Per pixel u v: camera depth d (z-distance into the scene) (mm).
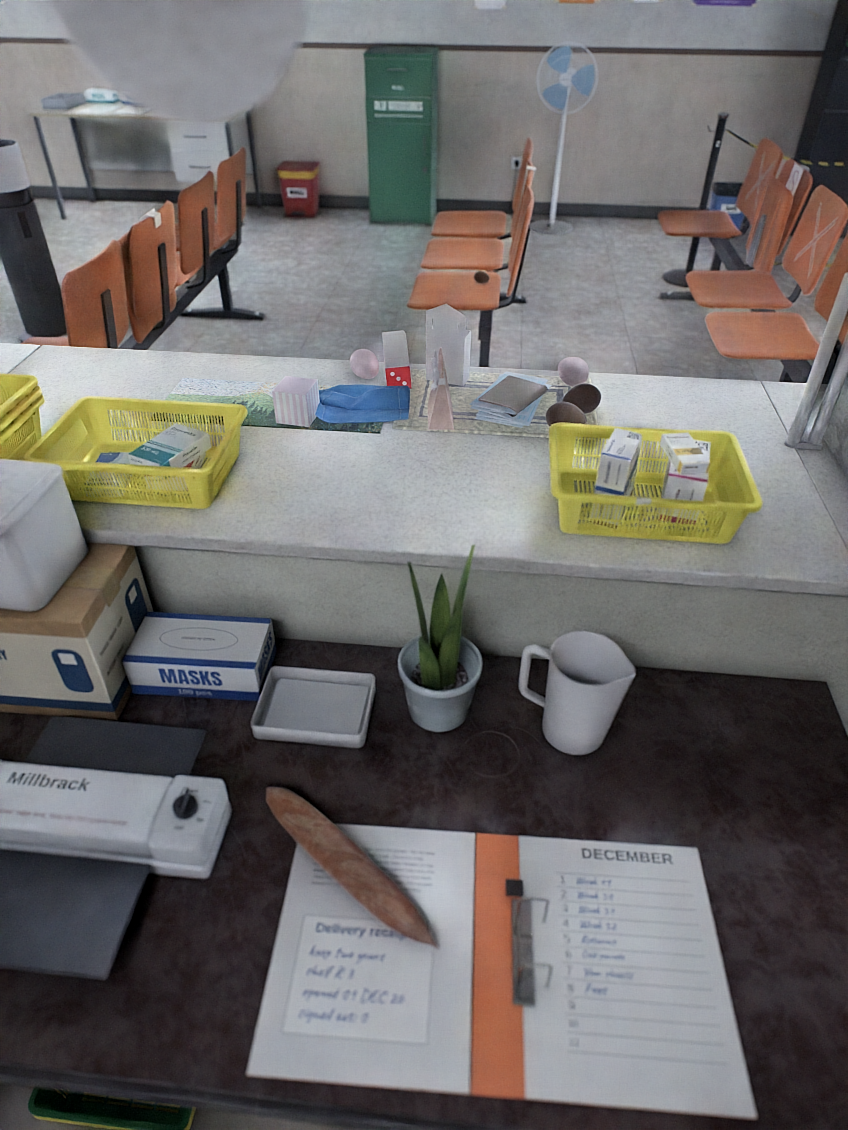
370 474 1364
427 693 1151
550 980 938
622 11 5317
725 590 1226
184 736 1181
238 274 5095
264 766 1182
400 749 1207
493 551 1194
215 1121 1455
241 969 949
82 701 1224
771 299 3544
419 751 1205
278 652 1370
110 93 5830
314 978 939
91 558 1224
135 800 1037
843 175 5468
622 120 5728
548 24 5408
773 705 1280
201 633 1293
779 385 1642
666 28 5350
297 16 438
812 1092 851
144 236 3051
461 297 3564
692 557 1185
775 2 5197
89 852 1031
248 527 1240
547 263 5292
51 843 1023
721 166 5849
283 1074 859
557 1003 918
